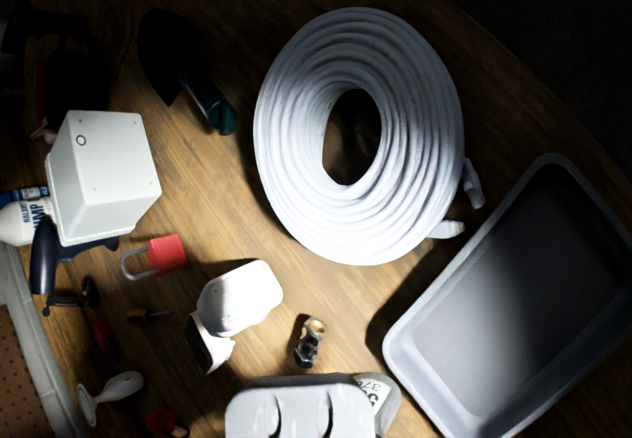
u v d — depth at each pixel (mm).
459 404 274
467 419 270
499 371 254
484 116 241
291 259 351
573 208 213
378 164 238
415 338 289
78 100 457
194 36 384
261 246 369
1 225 468
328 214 258
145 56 417
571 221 214
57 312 632
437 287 248
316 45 242
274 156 274
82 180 352
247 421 97
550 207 221
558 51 863
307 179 265
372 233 240
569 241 217
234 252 391
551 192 220
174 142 424
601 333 202
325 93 262
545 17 865
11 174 739
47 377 568
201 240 419
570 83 860
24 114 803
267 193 290
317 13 299
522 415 228
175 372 497
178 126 416
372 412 99
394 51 217
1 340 520
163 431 487
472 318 262
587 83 833
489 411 261
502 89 231
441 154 206
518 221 235
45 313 526
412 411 303
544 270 228
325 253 267
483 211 251
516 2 902
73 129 358
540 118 220
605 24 771
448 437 256
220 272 408
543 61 893
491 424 256
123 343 583
